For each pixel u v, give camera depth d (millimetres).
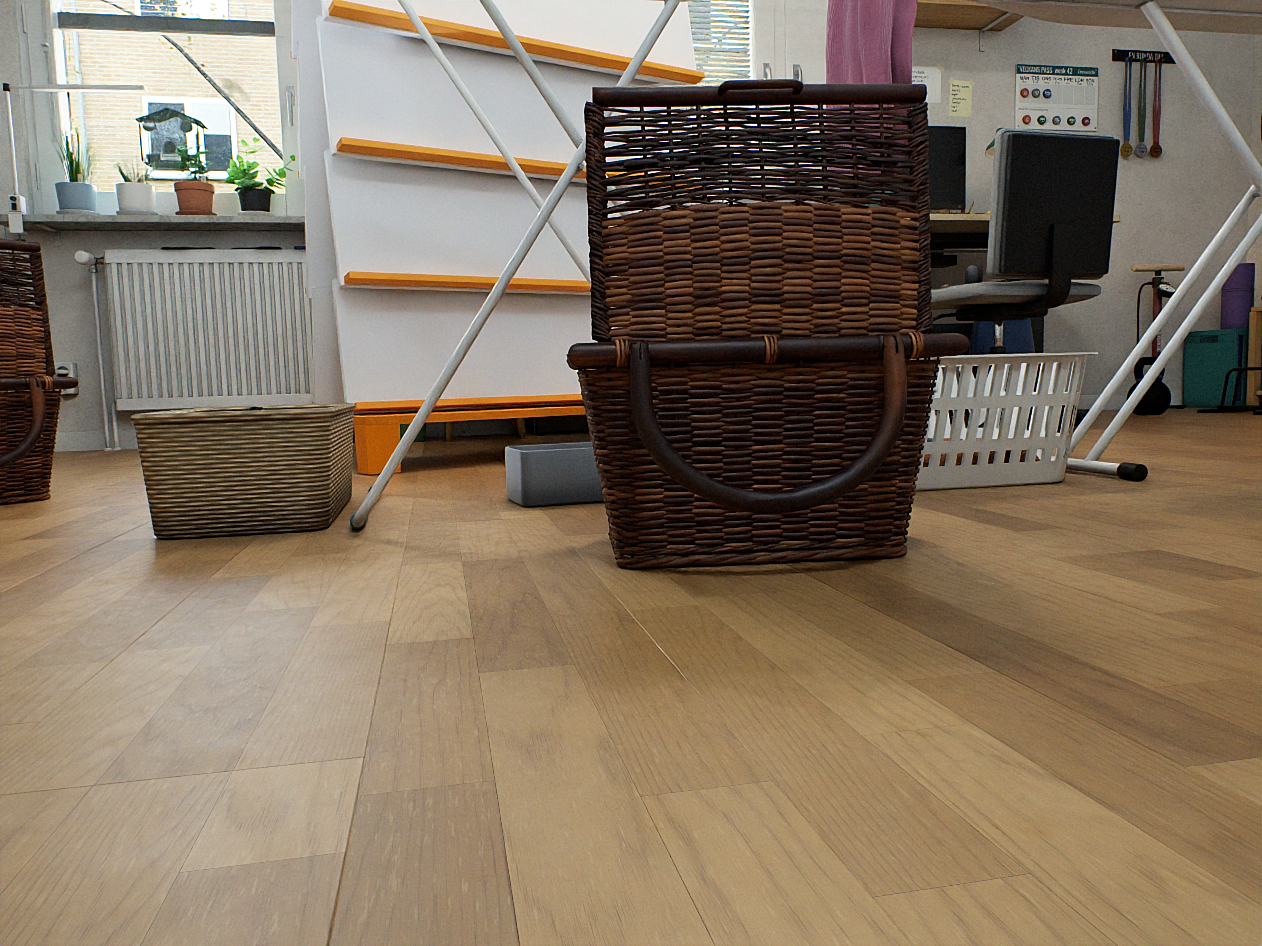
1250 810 410
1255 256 4263
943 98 3939
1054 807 418
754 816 418
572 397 2452
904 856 380
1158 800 422
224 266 3331
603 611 798
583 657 667
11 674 666
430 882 370
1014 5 1741
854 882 361
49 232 3302
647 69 2530
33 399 1707
